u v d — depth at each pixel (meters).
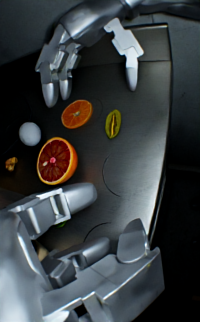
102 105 0.306
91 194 0.149
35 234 0.108
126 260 0.069
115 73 0.324
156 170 0.228
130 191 0.233
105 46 0.297
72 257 0.147
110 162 0.261
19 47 0.420
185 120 0.555
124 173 0.246
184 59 0.329
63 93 0.254
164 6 0.151
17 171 0.338
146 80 0.288
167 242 0.905
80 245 0.149
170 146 0.784
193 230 0.865
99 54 0.322
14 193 0.273
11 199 0.249
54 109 0.357
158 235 0.942
